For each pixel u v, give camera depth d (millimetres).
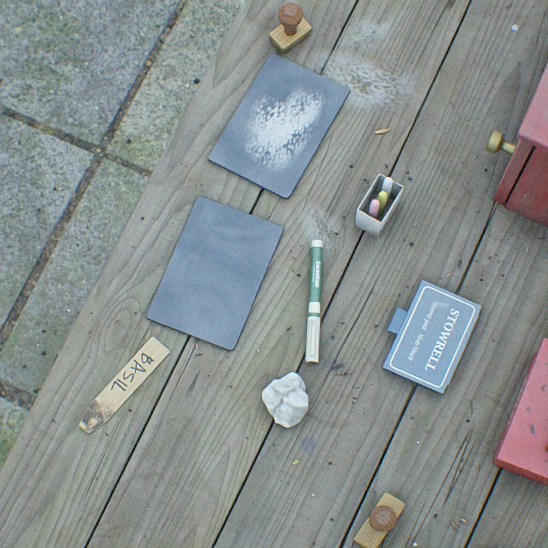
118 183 2328
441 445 1405
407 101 1508
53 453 1403
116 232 2304
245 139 1490
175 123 2357
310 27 1513
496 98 1510
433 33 1531
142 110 2364
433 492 1391
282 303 1446
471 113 1505
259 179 1478
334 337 1434
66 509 1387
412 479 1395
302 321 1441
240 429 1410
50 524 1383
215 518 1385
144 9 2417
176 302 1441
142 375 1424
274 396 1392
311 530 1381
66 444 1406
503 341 1434
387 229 1468
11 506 1388
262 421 1412
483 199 1477
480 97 1510
